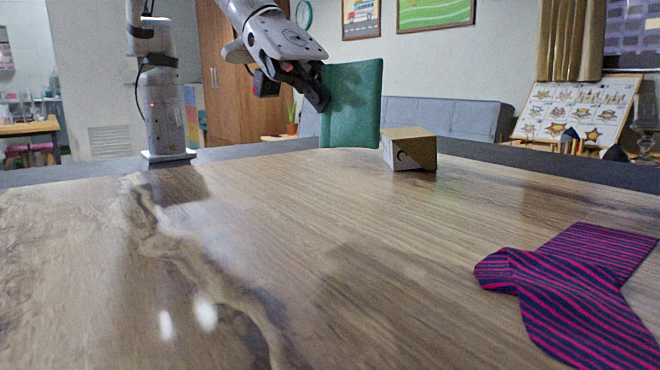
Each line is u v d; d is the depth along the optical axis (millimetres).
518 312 364
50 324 362
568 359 301
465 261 463
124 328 354
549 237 523
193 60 5505
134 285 426
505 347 318
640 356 301
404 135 890
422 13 2559
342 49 3292
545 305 363
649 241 498
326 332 342
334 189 759
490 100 2066
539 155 1026
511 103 2172
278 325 353
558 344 317
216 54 3997
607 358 300
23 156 2996
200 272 451
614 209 619
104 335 345
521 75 2104
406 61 2743
